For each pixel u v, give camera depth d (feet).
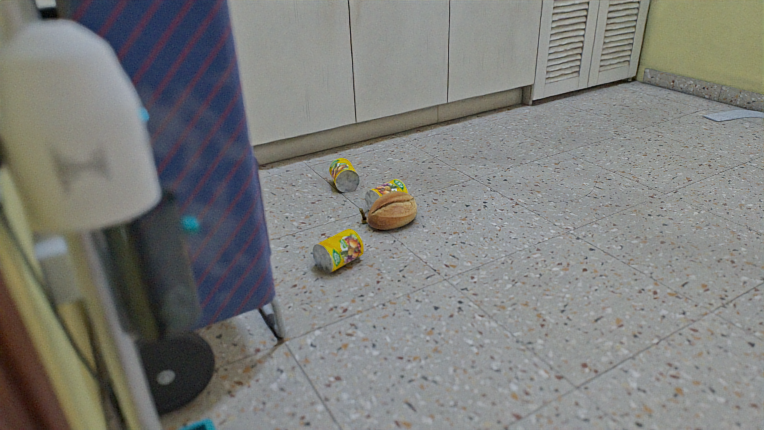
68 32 1.577
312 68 5.929
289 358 3.561
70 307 2.897
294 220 5.164
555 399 3.198
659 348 3.533
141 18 2.379
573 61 7.941
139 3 2.351
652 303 3.931
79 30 1.616
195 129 2.691
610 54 8.271
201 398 3.288
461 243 4.716
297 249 4.715
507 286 4.162
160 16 2.415
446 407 3.169
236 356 3.593
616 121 7.224
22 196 1.694
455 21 6.608
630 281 4.167
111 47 2.365
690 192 5.405
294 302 4.072
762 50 7.155
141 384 2.185
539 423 3.050
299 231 4.984
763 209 5.064
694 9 7.760
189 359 3.091
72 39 1.575
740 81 7.492
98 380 2.251
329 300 4.079
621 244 4.621
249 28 5.428
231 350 3.644
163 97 2.557
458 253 4.581
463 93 7.114
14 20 1.515
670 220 4.942
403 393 3.271
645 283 4.139
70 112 1.577
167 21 2.437
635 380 3.303
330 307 4.007
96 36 2.321
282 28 5.592
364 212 5.260
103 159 1.672
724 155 6.156
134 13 2.357
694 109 7.537
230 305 3.203
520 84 7.553
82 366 2.636
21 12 1.530
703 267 4.295
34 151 1.589
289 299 4.106
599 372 3.369
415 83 6.677
